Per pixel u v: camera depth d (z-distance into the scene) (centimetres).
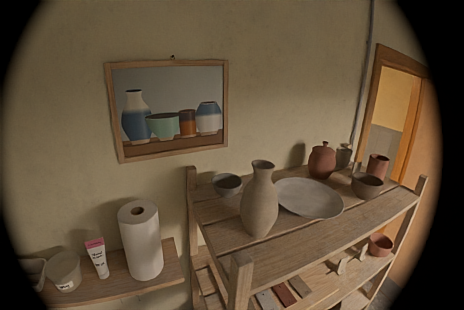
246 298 39.4
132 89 59.1
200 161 76.5
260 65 73.6
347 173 89.4
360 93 98.9
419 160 144.0
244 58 70.5
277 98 81.0
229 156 80.8
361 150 112.8
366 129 108.7
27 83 47.9
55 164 57.4
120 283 61.1
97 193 65.2
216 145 75.2
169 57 61.1
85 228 67.1
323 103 91.8
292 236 53.4
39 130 52.8
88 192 63.9
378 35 93.7
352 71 93.3
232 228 56.0
